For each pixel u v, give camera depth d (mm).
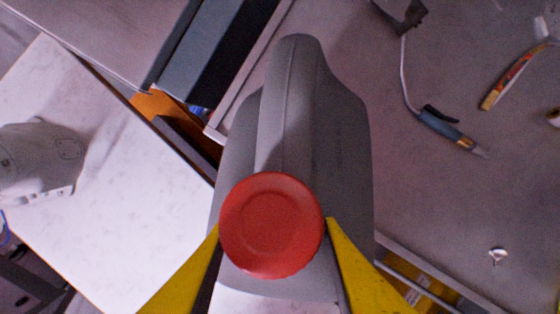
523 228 452
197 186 629
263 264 103
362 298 83
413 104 439
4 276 1170
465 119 439
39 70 615
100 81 617
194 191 630
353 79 438
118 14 414
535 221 450
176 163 626
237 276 144
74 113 622
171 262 646
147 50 418
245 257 104
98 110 620
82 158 624
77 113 621
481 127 440
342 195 156
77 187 636
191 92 461
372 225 175
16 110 624
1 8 1294
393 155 446
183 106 1109
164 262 646
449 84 435
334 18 431
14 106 623
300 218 105
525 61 417
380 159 447
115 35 417
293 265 102
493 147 442
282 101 136
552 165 442
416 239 457
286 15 432
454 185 448
